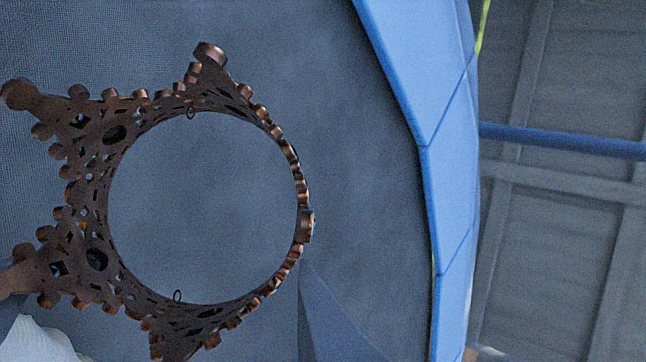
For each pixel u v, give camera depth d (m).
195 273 0.388
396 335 0.857
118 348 0.338
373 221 0.667
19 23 0.243
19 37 0.244
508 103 0.800
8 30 0.239
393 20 0.525
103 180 0.152
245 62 0.387
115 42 0.289
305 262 0.122
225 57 0.105
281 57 0.424
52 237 0.127
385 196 0.685
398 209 0.739
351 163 0.577
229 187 0.401
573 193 0.879
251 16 0.382
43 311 0.285
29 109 0.110
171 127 0.337
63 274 0.127
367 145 0.603
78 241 0.137
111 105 0.130
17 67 0.246
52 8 0.255
